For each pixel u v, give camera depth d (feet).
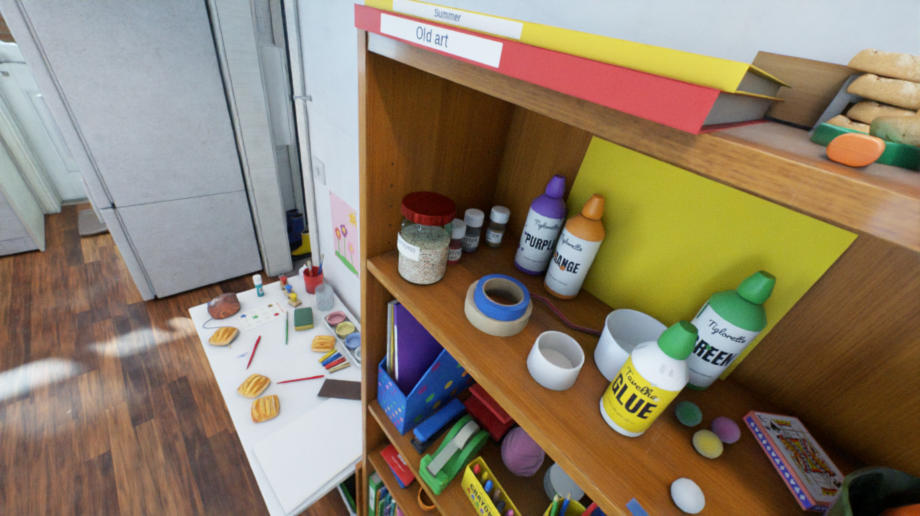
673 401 1.290
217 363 3.690
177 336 6.437
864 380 1.162
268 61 6.211
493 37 0.746
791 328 1.263
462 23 0.820
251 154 6.560
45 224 8.228
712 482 1.058
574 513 1.833
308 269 4.773
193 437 5.115
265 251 7.789
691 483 0.962
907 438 1.127
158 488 4.550
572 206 1.734
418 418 2.260
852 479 0.817
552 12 1.612
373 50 1.137
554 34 0.671
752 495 1.048
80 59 4.707
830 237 1.117
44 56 4.513
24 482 4.350
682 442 1.154
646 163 1.452
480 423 2.324
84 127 5.051
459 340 1.341
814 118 1.044
